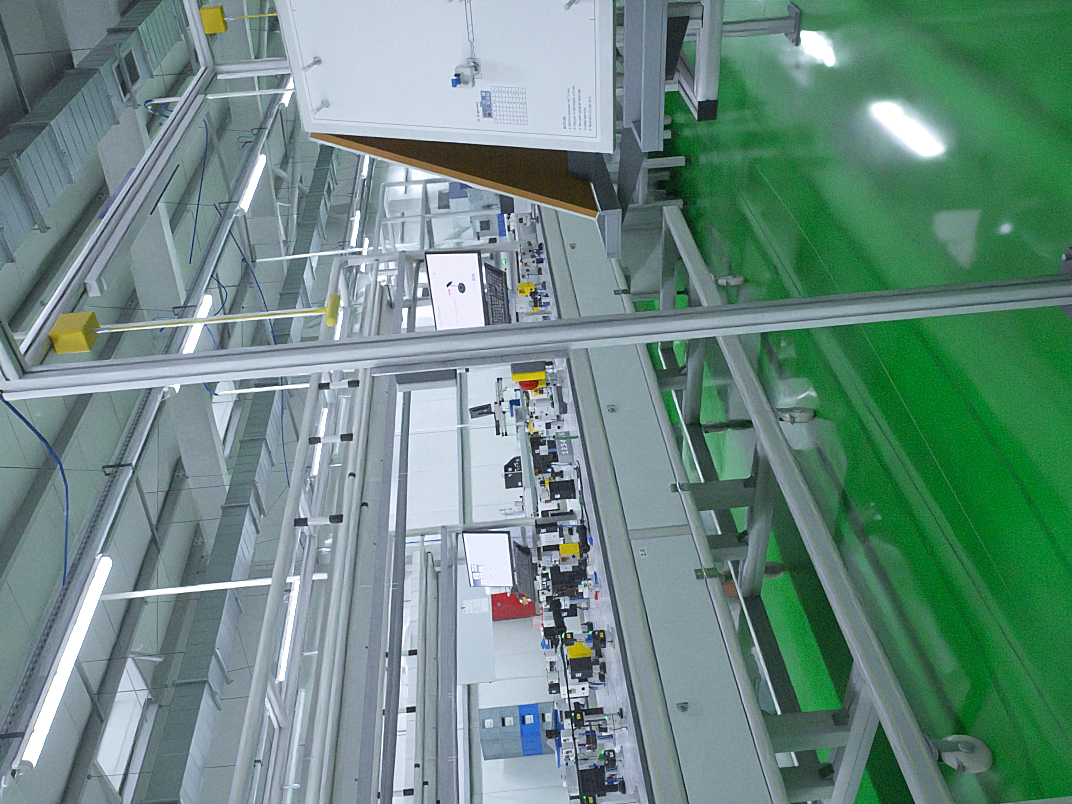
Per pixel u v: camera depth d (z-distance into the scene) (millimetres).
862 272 2875
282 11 1665
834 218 3067
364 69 1685
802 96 3264
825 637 3561
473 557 6106
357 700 3133
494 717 10845
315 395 4022
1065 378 1883
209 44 3156
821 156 3134
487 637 10569
